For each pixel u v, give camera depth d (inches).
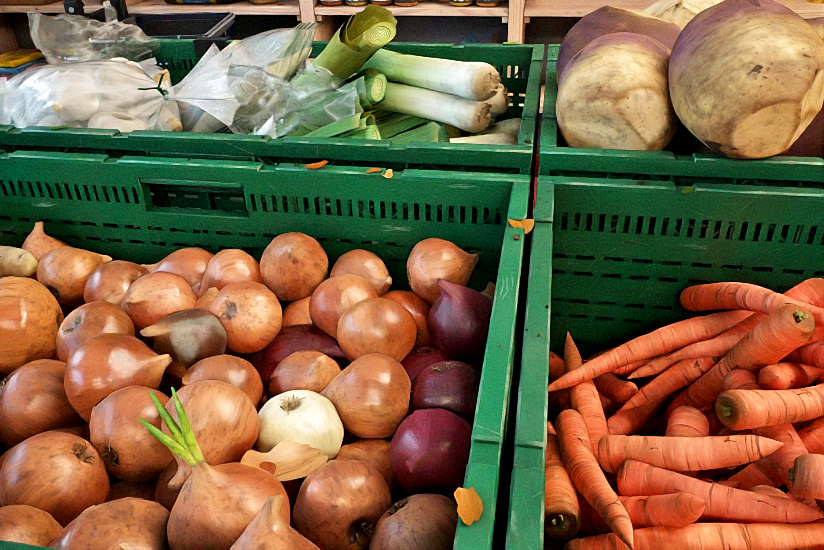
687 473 16.06
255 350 20.08
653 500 14.17
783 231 21.62
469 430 15.66
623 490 15.40
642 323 23.06
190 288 21.60
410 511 13.38
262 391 18.23
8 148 25.61
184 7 76.19
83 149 25.24
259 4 76.34
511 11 69.80
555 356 23.29
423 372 17.45
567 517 14.77
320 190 22.71
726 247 21.07
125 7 72.59
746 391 15.58
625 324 23.20
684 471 16.05
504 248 17.39
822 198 19.72
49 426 17.23
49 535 12.82
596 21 26.20
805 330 16.20
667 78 21.72
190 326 18.41
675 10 29.00
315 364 17.53
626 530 13.10
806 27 18.63
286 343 19.98
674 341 20.11
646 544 13.56
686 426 16.99
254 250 24.65
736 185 20.42
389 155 22.61
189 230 24.60
